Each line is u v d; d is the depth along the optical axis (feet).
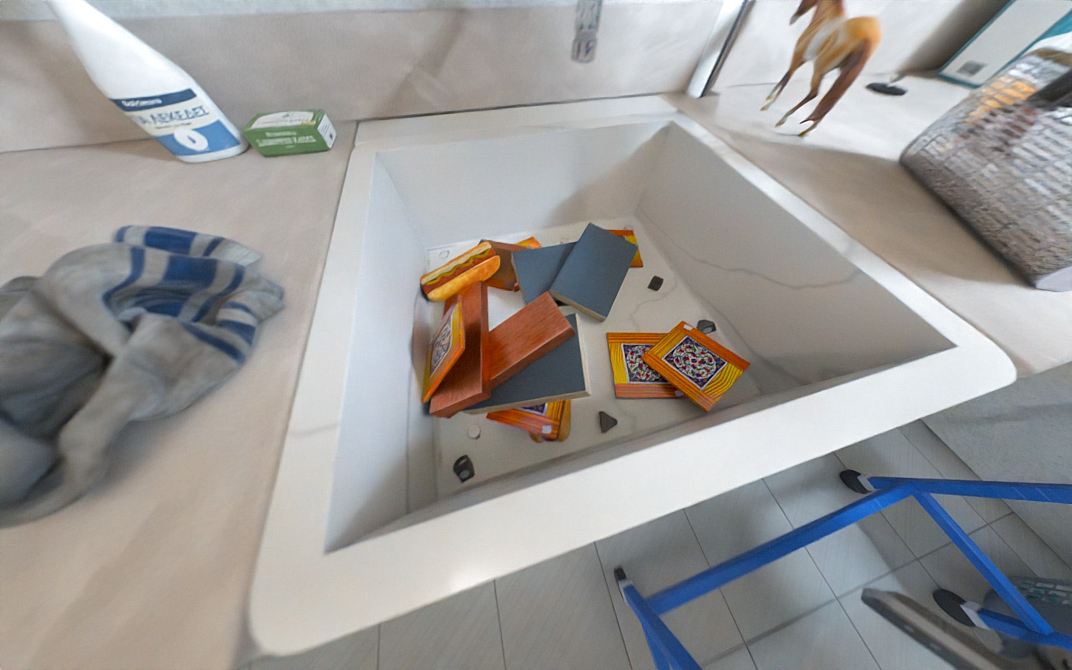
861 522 2.798
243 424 0.572
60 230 0.895
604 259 1.540
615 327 1.466
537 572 2.544
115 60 0.874
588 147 1.480
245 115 1.258
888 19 1.659
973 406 2.979
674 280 1.662
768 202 1.088
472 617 2.375
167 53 1.050
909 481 2.453
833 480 3.004
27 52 0.967
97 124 1.159
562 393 0.943
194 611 0.420
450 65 1.300
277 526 0.479
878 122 1.491
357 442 0.621
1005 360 0.687
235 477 0.519
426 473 0.964
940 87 1.828
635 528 2.739
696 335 1.350
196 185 1.050
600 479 0.527
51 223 0.914
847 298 0.909
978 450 3.010
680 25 1.407
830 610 2.438
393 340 0.945
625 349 1.360
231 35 1.054
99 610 0.419
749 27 1.498
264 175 1.097
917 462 3.118
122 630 0.408
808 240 0.982
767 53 1.640
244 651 0.416
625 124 1.428
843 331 0.938
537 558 0.461
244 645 0.417
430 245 1.758
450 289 1.443
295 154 1.186
